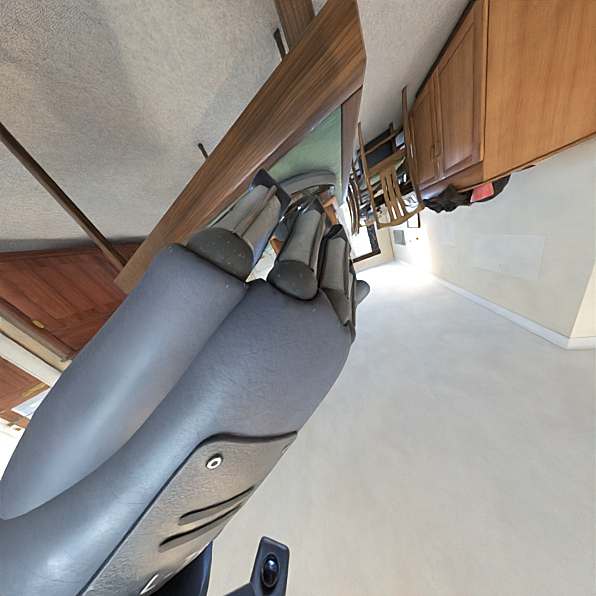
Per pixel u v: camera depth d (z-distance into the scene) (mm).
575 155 841
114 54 428
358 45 114
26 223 763
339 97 135
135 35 416
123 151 664
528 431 871
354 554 774
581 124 727
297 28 133
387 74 932
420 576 664
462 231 1768
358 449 1121
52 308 827
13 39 349
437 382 1278
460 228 1783
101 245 396
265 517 1023
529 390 1010
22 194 640
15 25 337
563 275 1040
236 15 463
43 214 760
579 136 744
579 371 988
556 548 603
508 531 667
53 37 368
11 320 843
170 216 248
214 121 722
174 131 683
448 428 1017
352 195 2293
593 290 951
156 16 404
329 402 1531
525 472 768
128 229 1175
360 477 995
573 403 888
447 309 1931
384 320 2275
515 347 1256
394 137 1495
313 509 963
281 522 973
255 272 3245
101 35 393
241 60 564
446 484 835
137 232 1265
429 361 1459
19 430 2613
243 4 450
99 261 1035
